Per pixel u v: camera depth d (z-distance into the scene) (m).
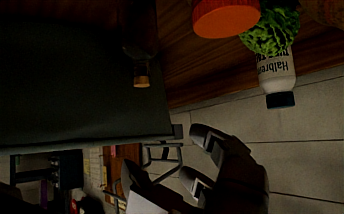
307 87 0.435
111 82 0.295
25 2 0.239
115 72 0.304
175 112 0.775
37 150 0.232
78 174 1.682
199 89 0.639
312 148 0.427
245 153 0.200
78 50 0.279
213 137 0.244
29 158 2.472
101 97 0.281
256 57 0.333
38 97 0.246
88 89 0.273
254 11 0.193
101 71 0.290
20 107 0.238
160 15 0.287
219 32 0.227
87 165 1.608
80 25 0.295
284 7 0.232
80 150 1.774
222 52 0.441
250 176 0.160
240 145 0.217
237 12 0.192
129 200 0.165
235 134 0.571
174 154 0.779
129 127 0.297
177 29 0.329
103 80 0.288
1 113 0.232
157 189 0.171
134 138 0.296
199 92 0.639
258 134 0.519
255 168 0.171
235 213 0.135
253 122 0.530
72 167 1.666
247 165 0.173
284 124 0.471
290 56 0.311
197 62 0.489
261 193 0.147
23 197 2.386
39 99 0.245
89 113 0.266
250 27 0.222
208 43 0.391
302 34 0.389
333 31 0.377
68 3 0.247
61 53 0.267
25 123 0.236
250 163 0.177
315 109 0.424
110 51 0.306
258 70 0.330
